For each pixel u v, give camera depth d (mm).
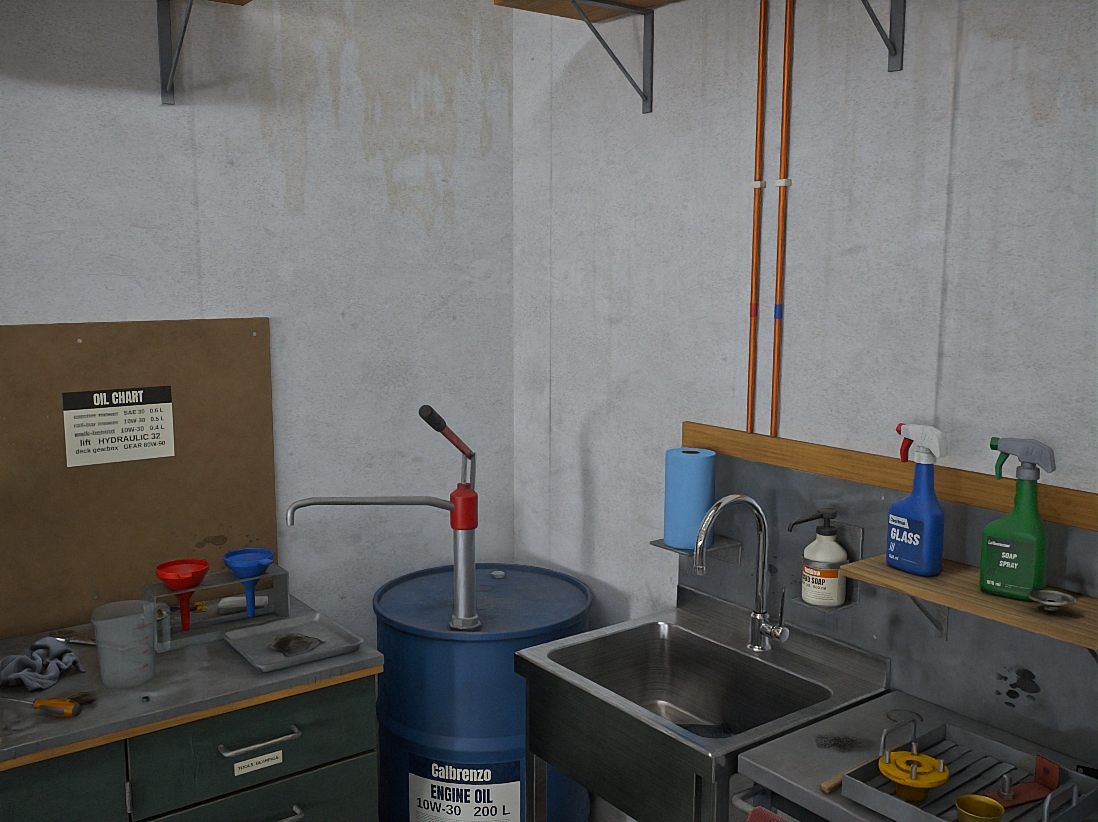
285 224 2588
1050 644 1778
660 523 2593
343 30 2619
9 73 2186
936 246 1912
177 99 2397
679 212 2446
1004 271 1810
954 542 1910
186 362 2462
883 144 1984
